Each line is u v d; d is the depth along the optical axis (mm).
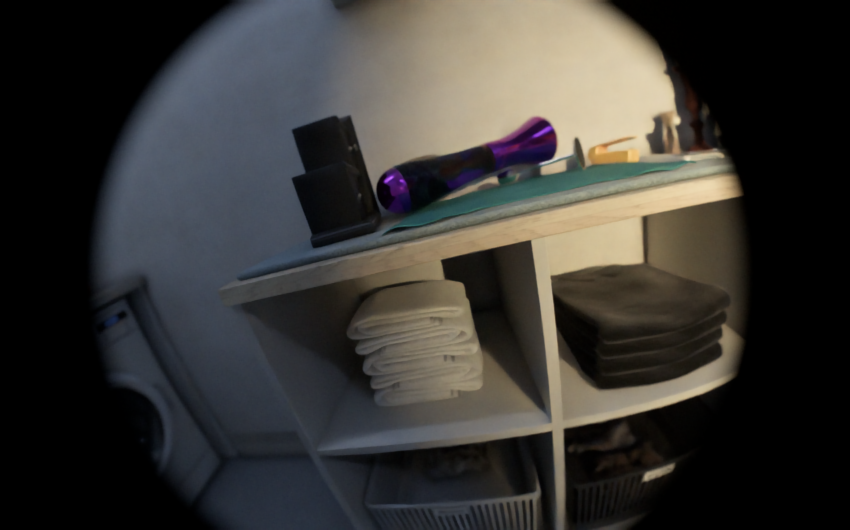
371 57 684
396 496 749
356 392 653
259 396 1078
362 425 549
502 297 813
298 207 825
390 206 536
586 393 481
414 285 630
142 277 942
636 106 662
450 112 713
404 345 524
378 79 700
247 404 1101
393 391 575
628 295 538
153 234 894
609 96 663
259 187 815
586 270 813
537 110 693
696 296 439
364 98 718
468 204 486
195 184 826
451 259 836
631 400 436
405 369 541
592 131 695
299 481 1018
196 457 1039
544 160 652
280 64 702
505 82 678
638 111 665
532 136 612
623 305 508
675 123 661
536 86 674
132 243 914
